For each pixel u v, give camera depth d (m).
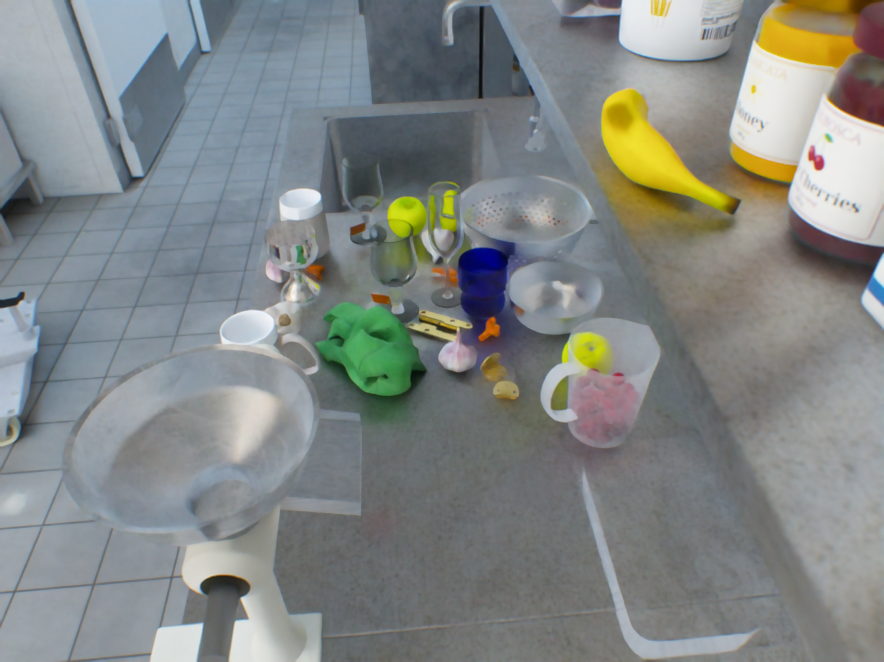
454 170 1.942
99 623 1.697
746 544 0.825
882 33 0.343
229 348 0.574
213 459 0.578
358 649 0.737
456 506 0.874
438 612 0.767
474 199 1.300
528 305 1.173
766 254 0.416
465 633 0.748
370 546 0.832
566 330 1.083
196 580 0.546
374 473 0.916
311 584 0.795
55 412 2.249
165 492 0.544
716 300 0.383
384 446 0.952
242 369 0.581
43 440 2.157
